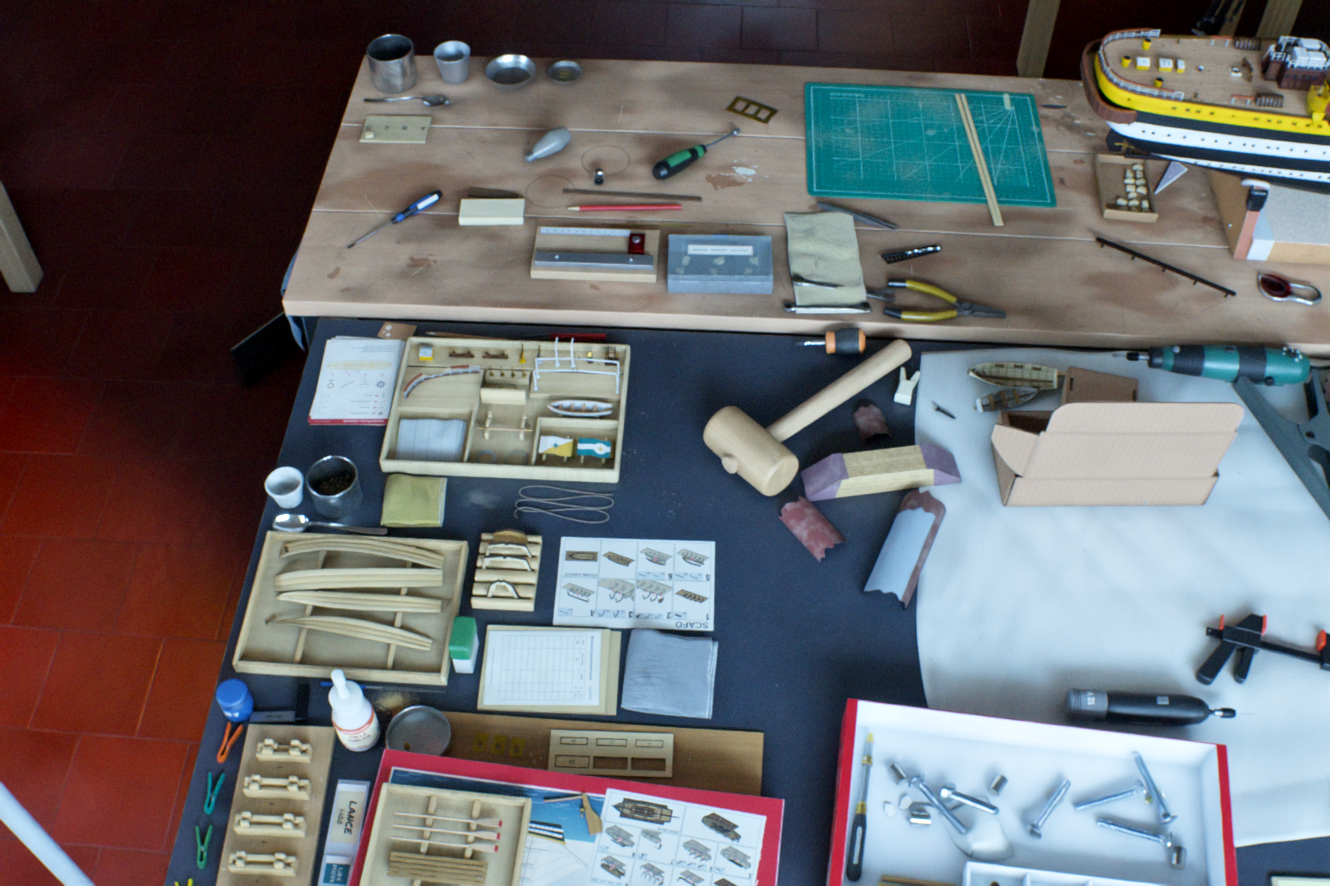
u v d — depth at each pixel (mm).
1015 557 1589
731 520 1622
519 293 1829
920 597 1555
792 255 1872
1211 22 2071
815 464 1648
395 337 1802
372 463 1673
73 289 2936
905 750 1431
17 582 2455
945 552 1593
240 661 1477
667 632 1526
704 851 1307
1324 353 1792
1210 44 1808
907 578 1547
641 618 1537
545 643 1510
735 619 1537
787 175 1982
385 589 1555
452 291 1831
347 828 1375
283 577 1556
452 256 1874
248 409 2719
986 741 1437
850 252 1873
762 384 1756
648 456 1682
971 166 1995
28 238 3041
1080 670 1494
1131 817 1381
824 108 2078
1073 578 1570
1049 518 1624
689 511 1630
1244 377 1730
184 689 2321
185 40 3522
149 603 2430
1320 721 1450
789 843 1370
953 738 1439
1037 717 1458
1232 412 1474
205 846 1354
